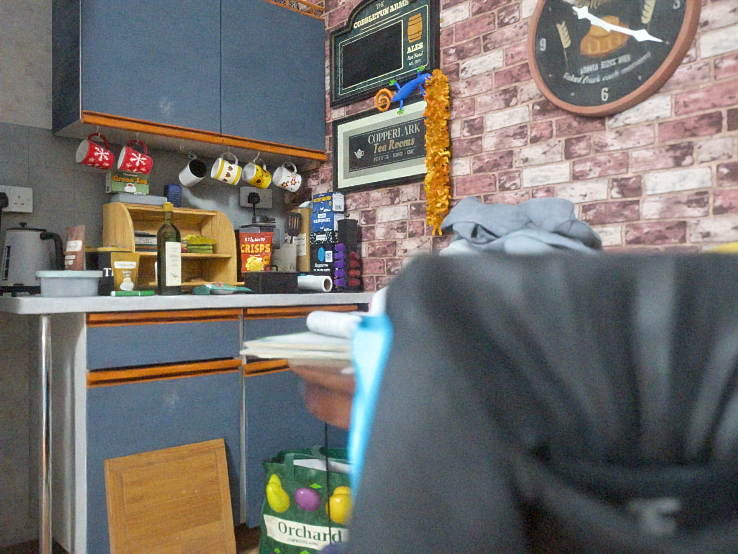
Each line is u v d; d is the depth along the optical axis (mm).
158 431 1937
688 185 1634
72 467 1893
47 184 2283
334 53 2664
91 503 1804
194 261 2585
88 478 1799
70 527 1905
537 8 1913
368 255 2539
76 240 1939
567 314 549
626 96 1710
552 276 556
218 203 2739
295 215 2646
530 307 547
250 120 2487
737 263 570
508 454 496
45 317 1740
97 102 2097
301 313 2313
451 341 521
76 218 2348
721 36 1577
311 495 1857
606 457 545
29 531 2239
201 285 2210
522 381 562
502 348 567
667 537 486
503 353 566
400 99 2347
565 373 547
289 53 2614
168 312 1948
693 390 557
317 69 2710
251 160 2790
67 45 2172
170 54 2269
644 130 1719
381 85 2442
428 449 494
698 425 553
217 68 2393
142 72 2200
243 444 2157
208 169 2708
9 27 2211
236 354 2120
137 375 1882
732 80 1558
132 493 1830
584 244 1572
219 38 2400
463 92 2182
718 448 553
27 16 2249
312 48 2693
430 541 482
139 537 1815
